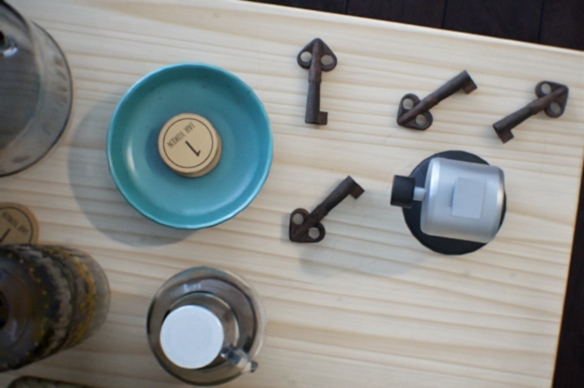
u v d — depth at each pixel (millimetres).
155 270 792
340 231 794
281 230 794
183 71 778
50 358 789
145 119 787
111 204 794
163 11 800
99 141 796
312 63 793
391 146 797
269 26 800
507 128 789
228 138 790
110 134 772
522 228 795
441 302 793
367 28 801
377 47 800
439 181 731
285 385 789
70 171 795
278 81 799
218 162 789
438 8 1609
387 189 796
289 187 795
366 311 792
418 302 793
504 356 791
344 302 792
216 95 788
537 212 796
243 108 785
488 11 1609
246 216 794
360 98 798
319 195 795
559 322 793
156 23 800
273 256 793
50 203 794
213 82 784
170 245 793
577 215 1597
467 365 791
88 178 795
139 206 771
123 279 792
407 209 789
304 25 800
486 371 791
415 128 793
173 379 789
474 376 791
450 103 799
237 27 800
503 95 799
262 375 790
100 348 790
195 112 791
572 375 1587
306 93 798
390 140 797
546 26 1609
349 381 790
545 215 796
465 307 793
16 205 788
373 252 794
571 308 1591
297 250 794
